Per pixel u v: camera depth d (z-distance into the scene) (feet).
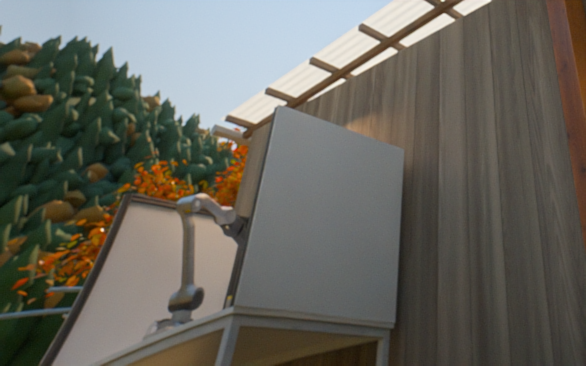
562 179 7.193
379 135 10.112
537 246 6.996
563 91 7.824
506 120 8.271
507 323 6.795
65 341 8.753
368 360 7.928
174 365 8.474
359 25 11.445
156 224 10.121
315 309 6.885
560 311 6.434
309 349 8.310
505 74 8.724
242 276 6.408
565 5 8.579
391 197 8.526
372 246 7.891
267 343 7.907
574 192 6.997
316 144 7.912
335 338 7.981
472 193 8.063
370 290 7.570
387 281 7.833
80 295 9.043
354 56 12.346
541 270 6.815
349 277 7.414
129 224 9.830
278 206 7.088
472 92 9.028
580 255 6.578
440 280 7.736
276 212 7.034
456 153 8.636
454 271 7.650
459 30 10.003
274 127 7.527
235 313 6.246
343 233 7.628
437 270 7.848
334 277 7.252
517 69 8.603
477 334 6.992
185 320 7.331
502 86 8.646
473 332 7.041
